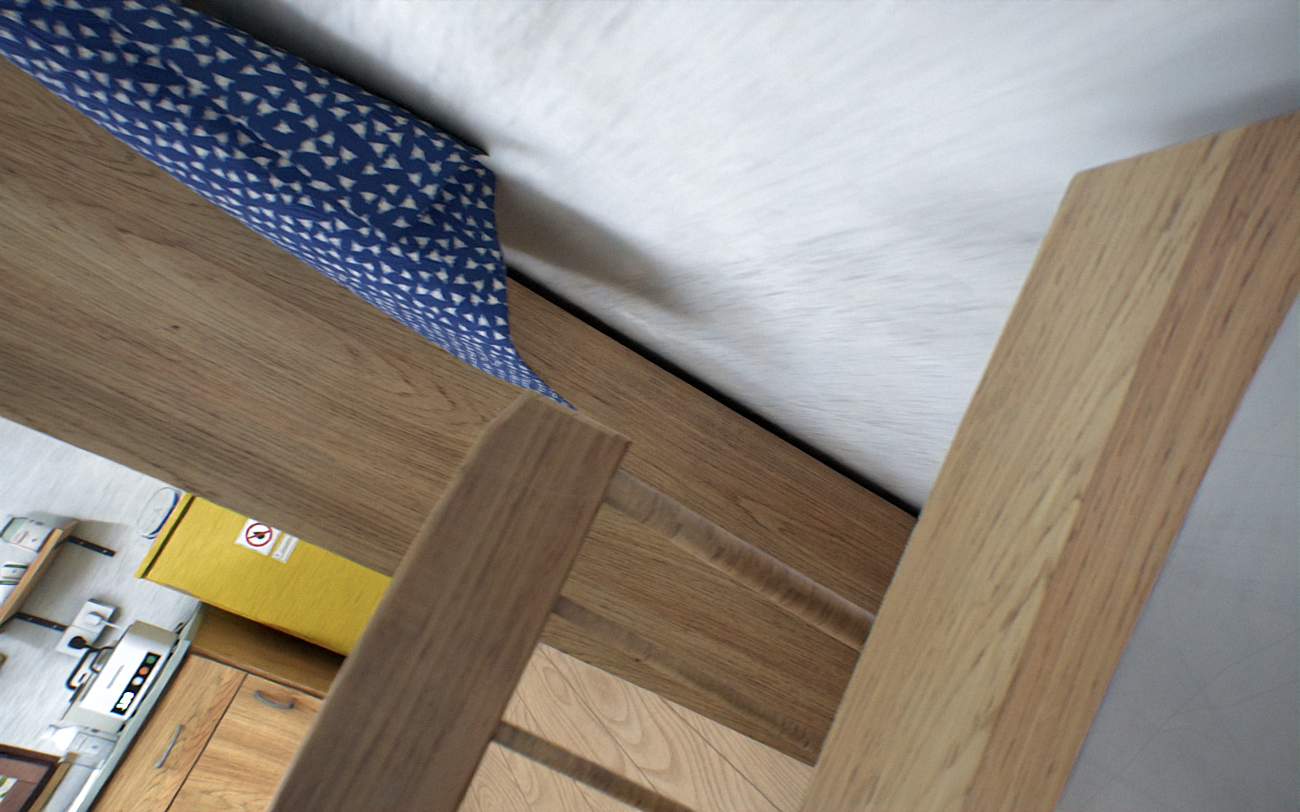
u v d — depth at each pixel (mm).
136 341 953
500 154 738
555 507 491
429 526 476
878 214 524
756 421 1295
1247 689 190
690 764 1673
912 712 290
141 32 655
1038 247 478
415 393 1056
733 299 802
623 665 1157
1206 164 302
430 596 470
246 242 989
